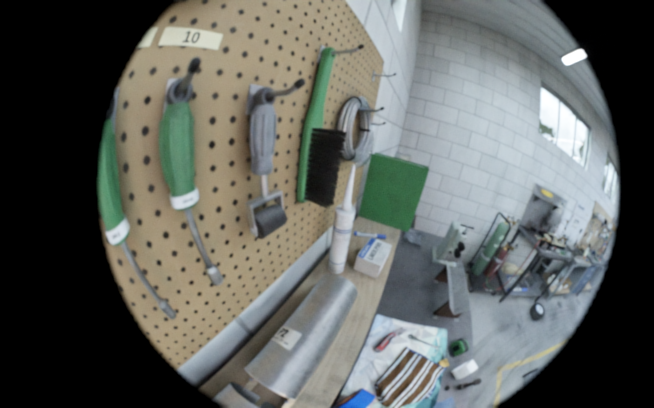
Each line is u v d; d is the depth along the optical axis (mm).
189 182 86
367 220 797
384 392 220
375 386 252
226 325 151
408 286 744
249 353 166
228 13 62
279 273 301
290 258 333
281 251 295
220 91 111
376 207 774
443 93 1581
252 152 158
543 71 852
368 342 441
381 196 751
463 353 345
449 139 1711
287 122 225
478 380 149
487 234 1656
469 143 1637
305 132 258
